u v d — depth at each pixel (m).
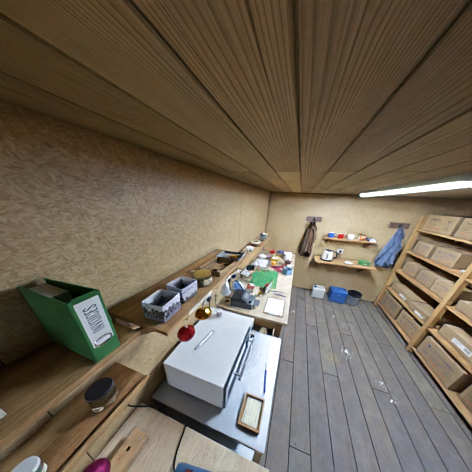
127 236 0.508
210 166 0.726
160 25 0.134
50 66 0.184
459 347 1.350
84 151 0.371
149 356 0.715
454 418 1.234
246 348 1.015
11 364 0.328
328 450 1.040
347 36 0.135
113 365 0.552
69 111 0.287
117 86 0.213
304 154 0.473
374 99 0.213
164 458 0.570
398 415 1.233
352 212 2.268
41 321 0.349
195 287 0.577
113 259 0.482
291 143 0.389
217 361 0.765
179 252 0.762
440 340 1.465
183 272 0.762
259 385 0.849
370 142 0.359
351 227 2.343
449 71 0.164
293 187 1.571
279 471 0.950
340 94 0.207
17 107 0.278
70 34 0.145
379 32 0.131
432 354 1.527
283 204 2.519
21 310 0.330
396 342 1.897
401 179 0.814
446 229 1.667
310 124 0.290
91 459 0.551
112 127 0.348
